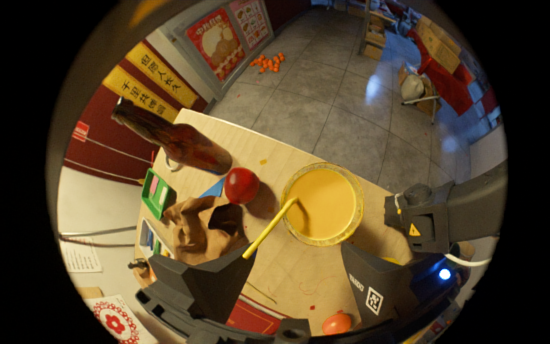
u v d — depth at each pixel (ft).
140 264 0.843
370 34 2.972
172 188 1.026
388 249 0.633
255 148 0.939
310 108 4.017
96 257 0.475
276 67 4.429
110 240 0.965
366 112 3.651
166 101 3.013
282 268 0.747
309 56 4.546
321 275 0.692
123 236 1.300
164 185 1.048
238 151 0.960
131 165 2.667
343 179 0.398
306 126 3.919
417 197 0.360
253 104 4.443
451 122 2.697
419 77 2.306
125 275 0.754
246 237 0.829
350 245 0.293
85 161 1.121
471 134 2.089
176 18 1.485
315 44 4.693
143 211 1.076
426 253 0.525
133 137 2.477
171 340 0.388
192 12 1.682
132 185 2.845
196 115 1.136
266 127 4.153
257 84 4.630
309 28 5.135
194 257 0.749
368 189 0.747
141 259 0.890
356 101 3.784
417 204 0.346
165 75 2.528
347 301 0.602
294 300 0.677
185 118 1.167
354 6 4.463
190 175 1.007
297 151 0.880
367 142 3.482
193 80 3.471
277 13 4.294
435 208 0.249
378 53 3.587
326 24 5.078
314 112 3.965
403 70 3.117
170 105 3.205
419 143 3.074
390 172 3.180
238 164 0.939
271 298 0.706
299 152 0.876
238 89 4.759
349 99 3.842
